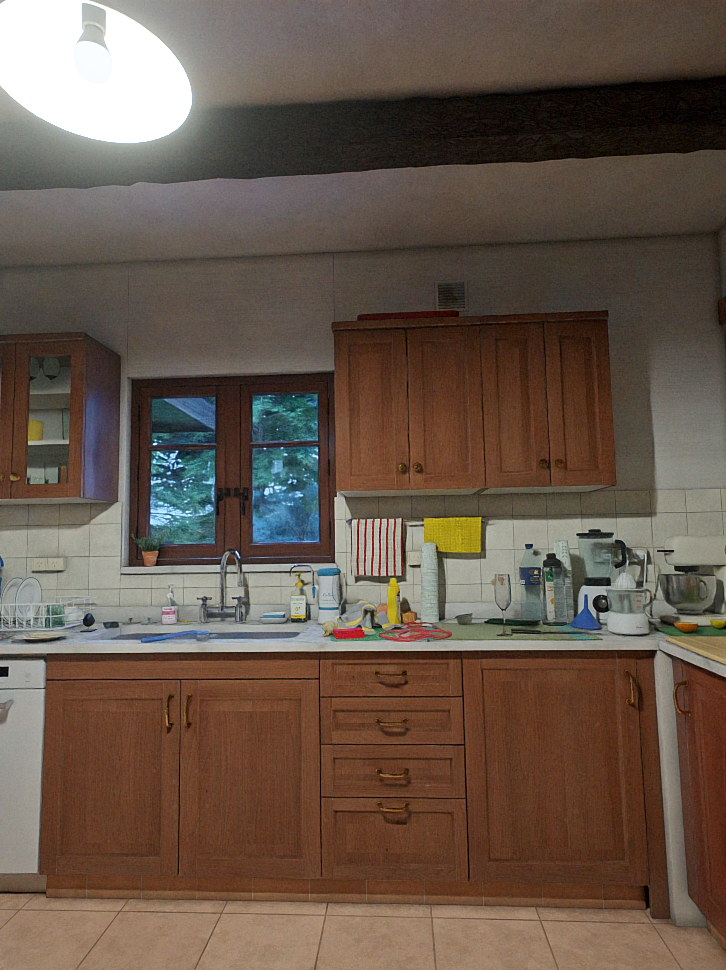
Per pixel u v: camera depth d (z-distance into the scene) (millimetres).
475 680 2098
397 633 2279
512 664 2095
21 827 2153
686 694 1924
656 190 2418
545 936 1915
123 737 2161
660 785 2031
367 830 2077
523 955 1830
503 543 2696
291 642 2118
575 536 2678
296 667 2142
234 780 2121
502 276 2817
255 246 2810
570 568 2492
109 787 2148
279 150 1894
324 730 2116
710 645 1841
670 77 1826
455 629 2327
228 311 2889
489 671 2105
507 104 1849
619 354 2748
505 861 2039
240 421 2891
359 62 1745
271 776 2114
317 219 2585
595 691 2070
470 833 2053
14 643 2214
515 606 2655
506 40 1678
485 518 2652
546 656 2090
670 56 1747
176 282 2920
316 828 2087
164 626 2607
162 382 2930
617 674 2070
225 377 2912
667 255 2775
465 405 2448
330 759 2105
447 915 2028
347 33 1645
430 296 2830
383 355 2485
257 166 1958
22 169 1965
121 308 2926
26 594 2606
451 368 2459
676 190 2421
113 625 2566
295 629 2569
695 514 2653
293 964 1808
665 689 2022
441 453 2430
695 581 2340
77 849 2141
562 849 2031
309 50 1699
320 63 1746
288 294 2877
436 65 1761
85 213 2510
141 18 1589
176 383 2925
